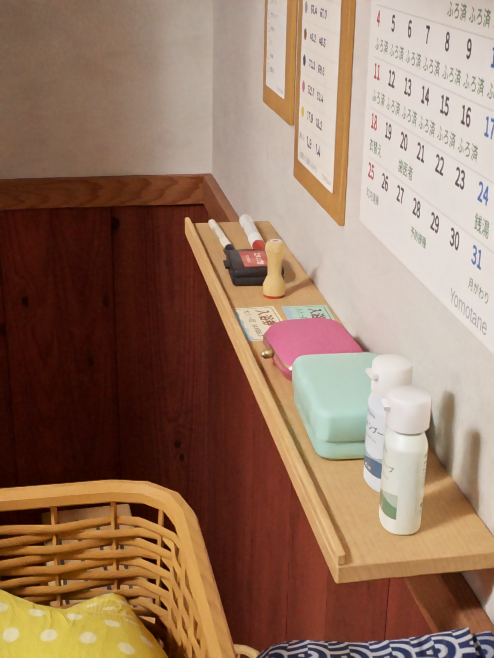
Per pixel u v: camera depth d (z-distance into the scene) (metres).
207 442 2.000
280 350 0.881
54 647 0.447
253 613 1.573
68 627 0.458
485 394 0.672
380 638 0.908
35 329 1.853
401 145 0.780
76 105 1.730
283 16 1.162
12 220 1.774
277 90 1.213
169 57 1.728
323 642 0.578
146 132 1.768
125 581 0.576
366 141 0.868
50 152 1.751
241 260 1.123
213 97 1.753
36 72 1.699
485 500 0.680
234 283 1.099
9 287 1.816
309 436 0.774
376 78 0.832
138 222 1.815
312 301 1.062
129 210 1.804
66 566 0.565
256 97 1.380
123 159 1.777
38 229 1.788
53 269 1.819
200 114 1.773
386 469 0.658
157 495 0.550
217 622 0.450
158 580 0.570
